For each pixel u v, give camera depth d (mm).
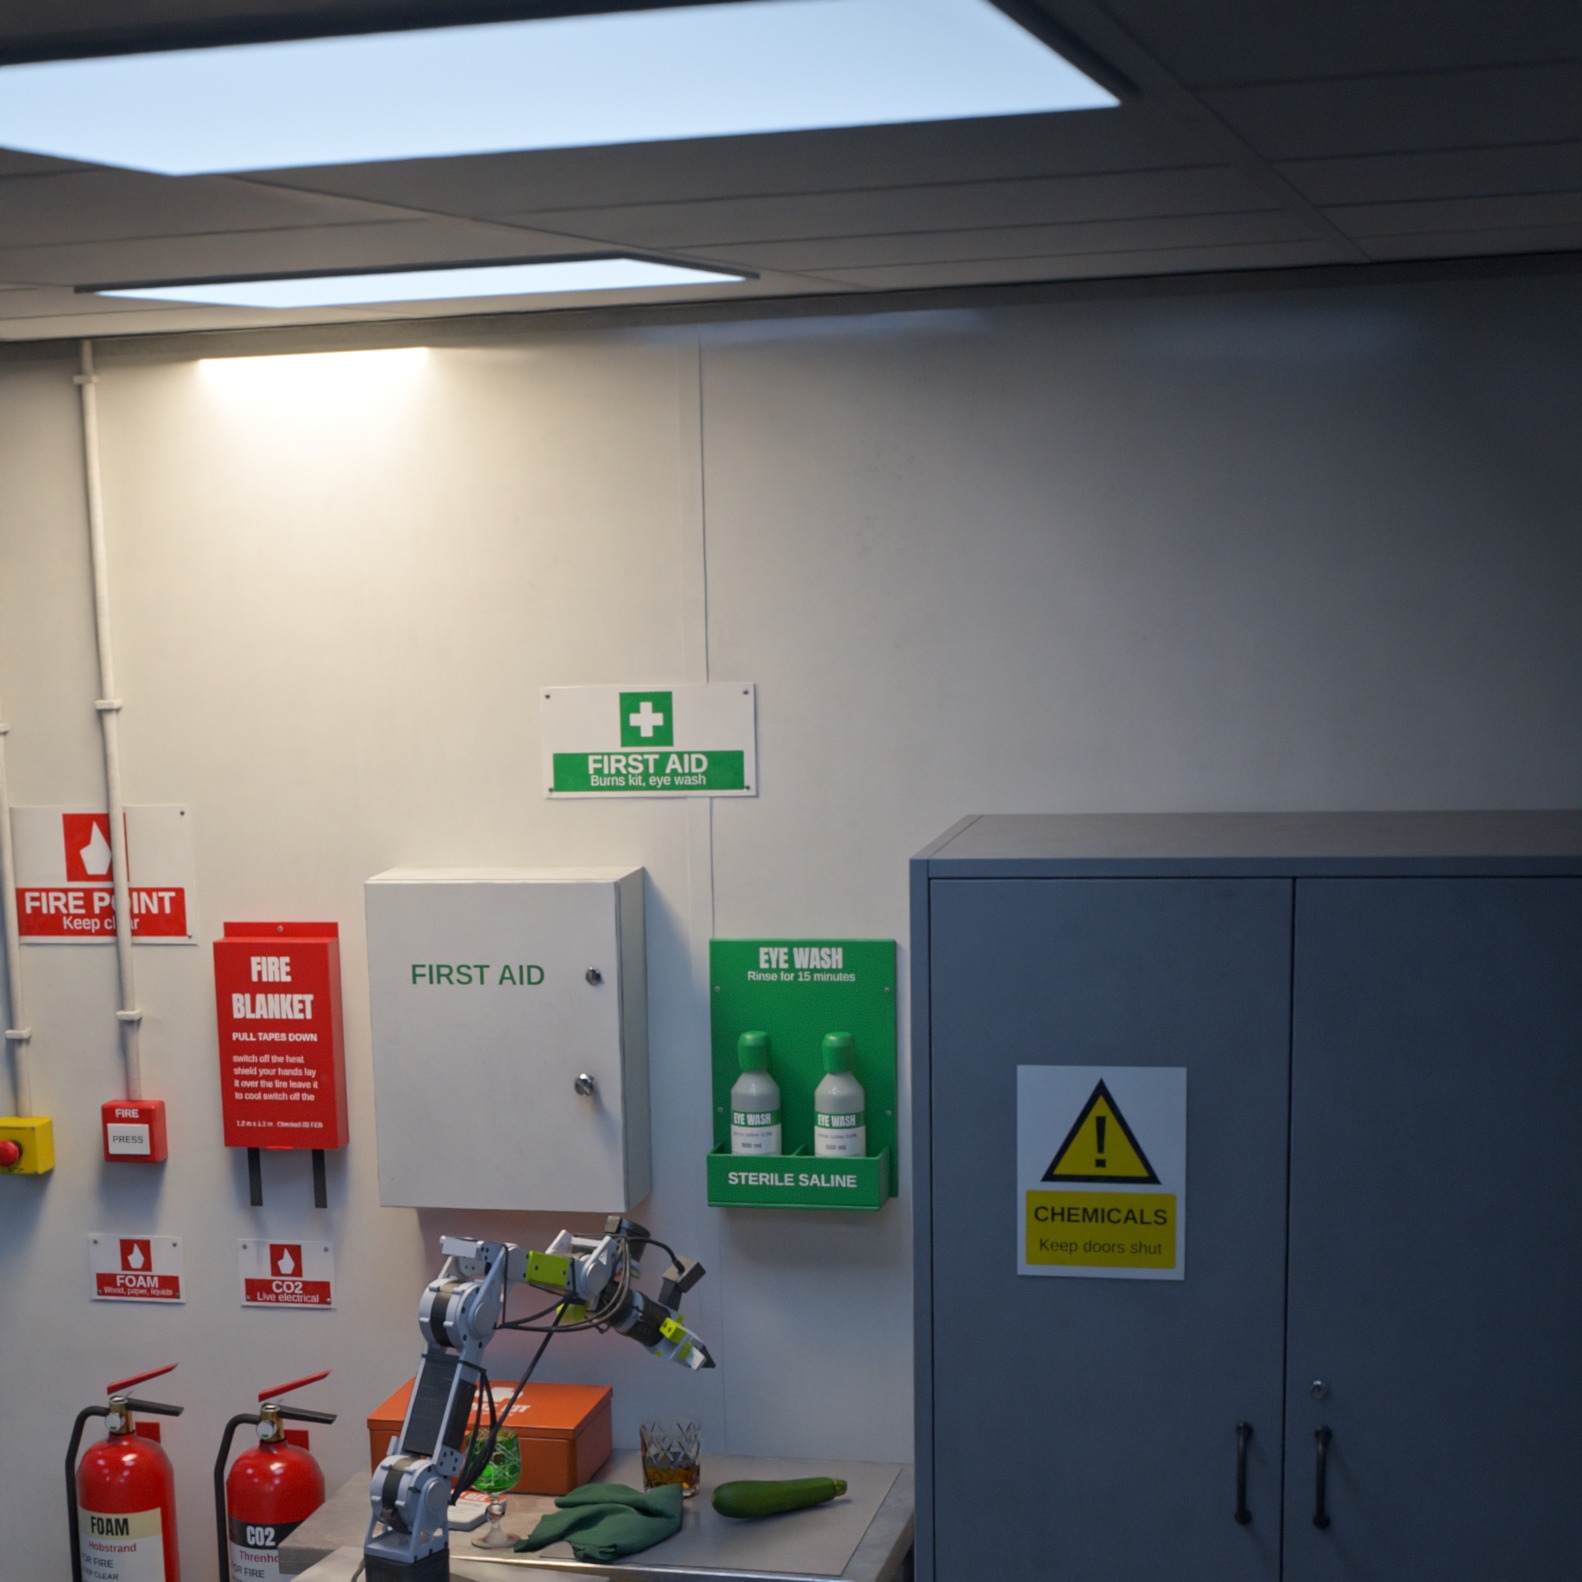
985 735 4358
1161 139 2109
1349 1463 3960
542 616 4503
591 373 4402
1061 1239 4000
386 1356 4842
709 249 3126
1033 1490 4089
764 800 4470
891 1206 4553
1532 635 4122
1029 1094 3969
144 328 4400
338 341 4495
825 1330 4625
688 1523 4371
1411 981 3803
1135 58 1610
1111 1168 3960
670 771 4497
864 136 1989
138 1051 4837
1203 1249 3951
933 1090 4006
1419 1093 3830
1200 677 4257
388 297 3677
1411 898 3780
